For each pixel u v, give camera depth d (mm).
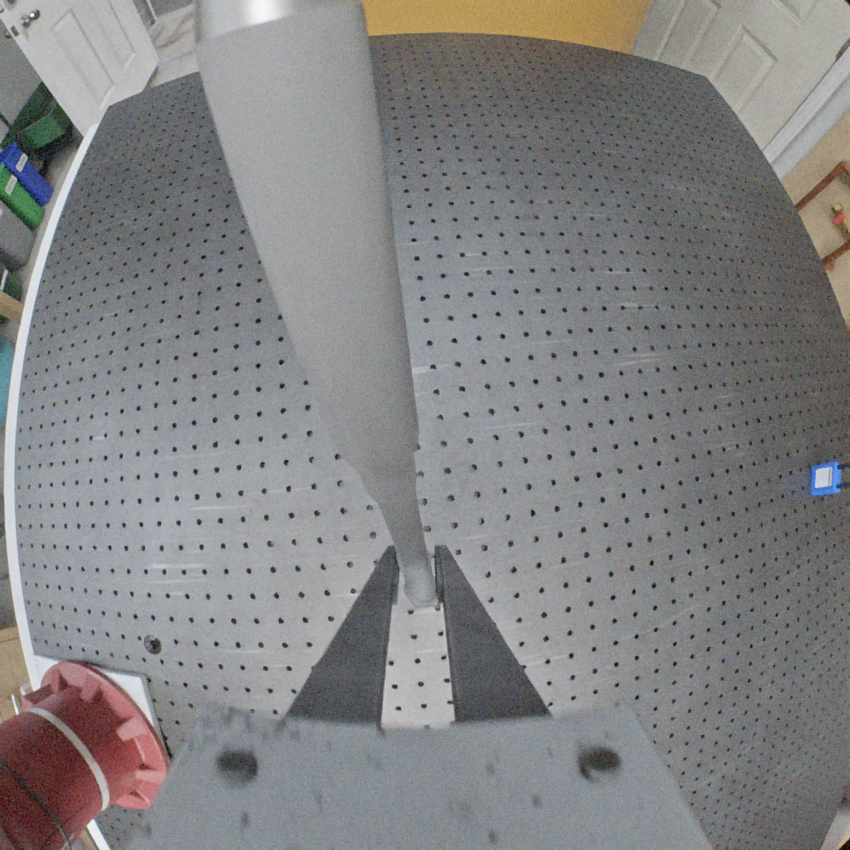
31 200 1238
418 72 520
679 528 388
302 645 361
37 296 434
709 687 348
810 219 747
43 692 280
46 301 432
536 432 406
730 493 399
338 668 98
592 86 530
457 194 463
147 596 363
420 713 348
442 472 397
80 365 413
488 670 97
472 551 383
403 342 60
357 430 68
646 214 468
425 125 490
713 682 350
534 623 369
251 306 428
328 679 93
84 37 874
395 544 123
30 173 1179
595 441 405
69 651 341
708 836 290
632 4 540
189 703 342
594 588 376
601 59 556
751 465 403
